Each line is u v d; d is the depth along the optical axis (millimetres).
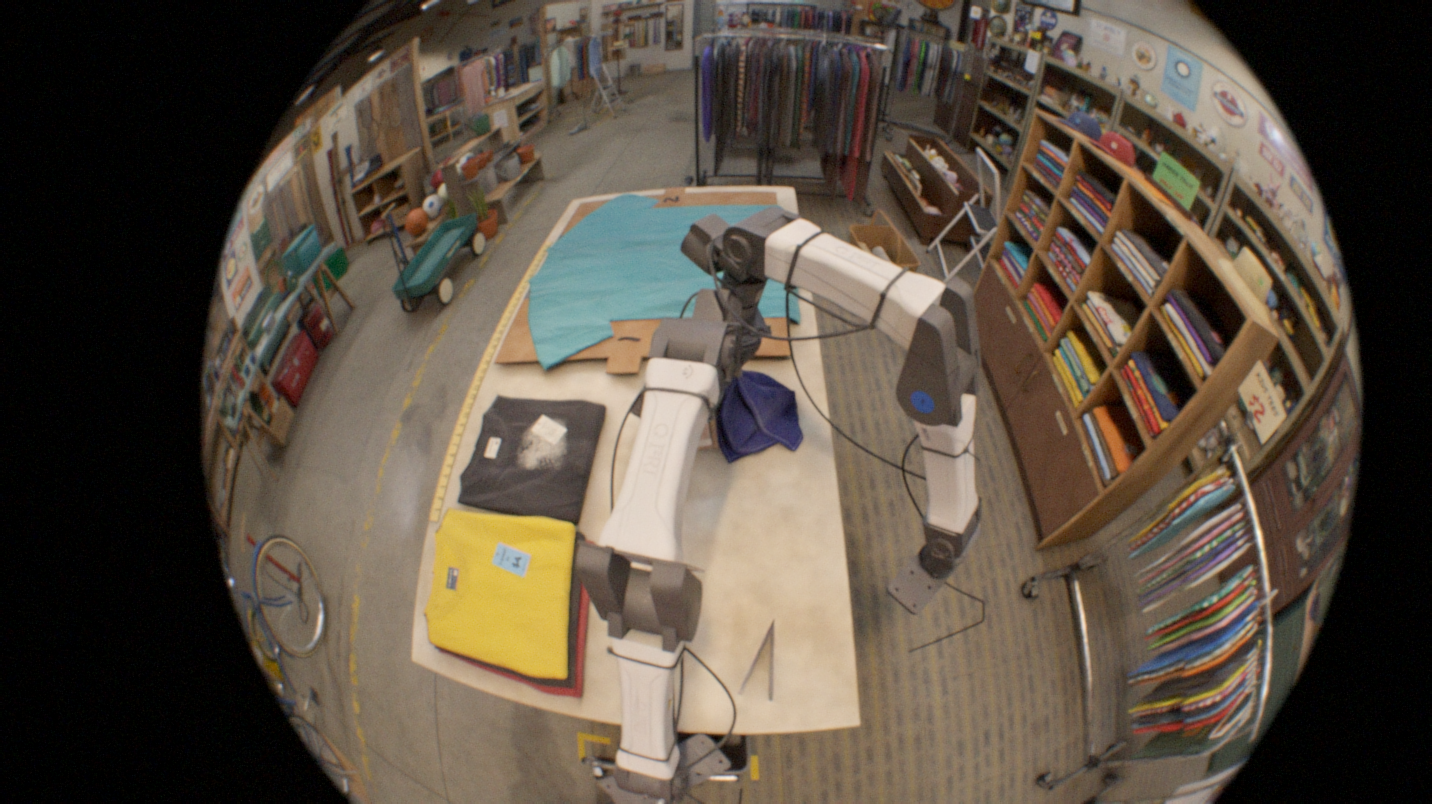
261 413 1190
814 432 824
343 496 1400
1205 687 434
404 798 512
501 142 2968
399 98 1999
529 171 3331
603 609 348
